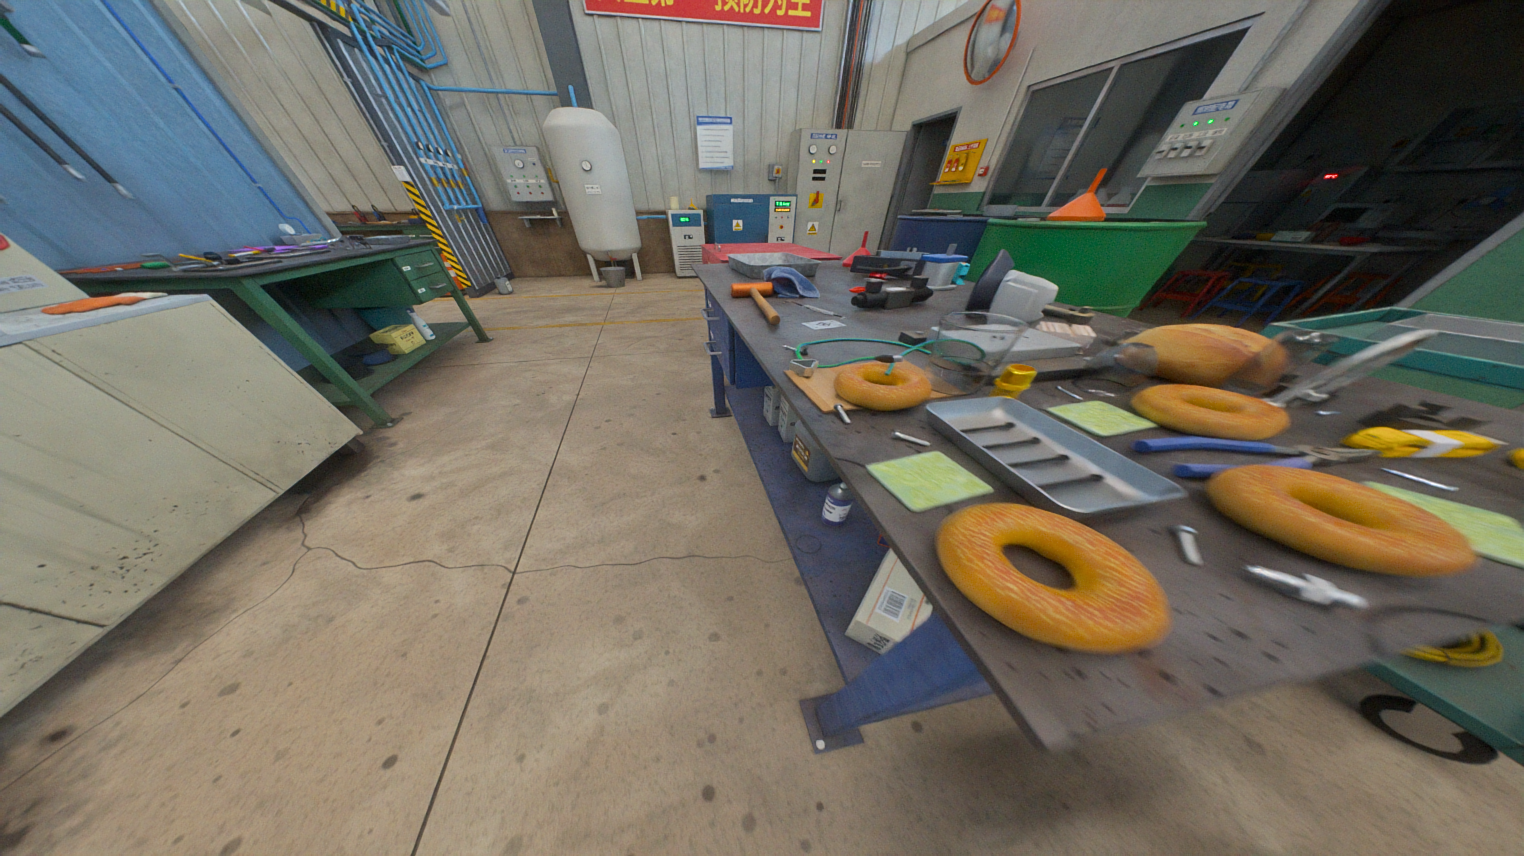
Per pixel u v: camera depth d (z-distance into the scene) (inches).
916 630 12.12
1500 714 25.29
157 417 38.01
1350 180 150.69
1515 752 23.21
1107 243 41.23
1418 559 7.79
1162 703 6.36
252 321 73.49
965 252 61.74
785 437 51.81
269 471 47.20
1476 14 128.49
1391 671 26.71
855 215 204.04
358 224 165.94
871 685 16.83
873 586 28.36
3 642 27.78
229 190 73.50
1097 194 111.35
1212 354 15.82
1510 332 26.24
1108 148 106.84
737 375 44.58
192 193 67.40
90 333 34.58
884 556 35.62
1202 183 88.57
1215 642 7.24
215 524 41.06
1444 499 10.72
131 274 46.40
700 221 186.16
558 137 148.99
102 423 34.35
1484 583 8.35
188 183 67.07
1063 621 6.55
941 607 7.95
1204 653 7.07
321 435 54.73
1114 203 107.68
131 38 62.27
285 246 72.92
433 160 138.45
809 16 157.05
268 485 46.81
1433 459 12.39
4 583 28.23
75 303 37.64
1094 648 6.50
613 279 180.36
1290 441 13.34
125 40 61.91
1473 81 130.73
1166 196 95.07
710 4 149.63
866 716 18.19
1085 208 43.34
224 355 44.61
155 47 65.75
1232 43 82.07
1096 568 7.64
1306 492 9.90
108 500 33.91
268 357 49.42
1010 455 12.53
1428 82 138.08
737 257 50.10
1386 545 7.96
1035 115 124.57
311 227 89.88
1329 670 6.82
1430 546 7.88
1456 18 131.65
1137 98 98.92
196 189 68.11
